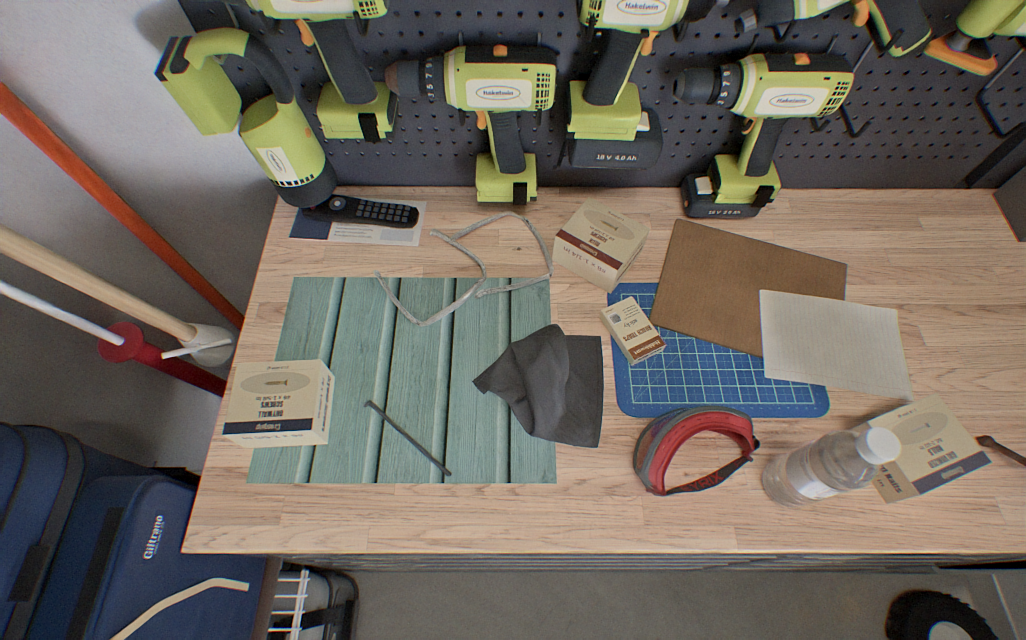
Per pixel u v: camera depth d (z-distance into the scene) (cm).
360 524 64.8
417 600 140.6
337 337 76.6
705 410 64.2
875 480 66.7
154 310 67.5
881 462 49.6
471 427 70.5
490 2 62.5
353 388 72.9
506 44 67.3
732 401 72.3
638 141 71.7
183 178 94.6
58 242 87.7
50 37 70.7
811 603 141.0
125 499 56.5
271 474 67.4
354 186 96.5
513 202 80.7
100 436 96.8
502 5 62.8
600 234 77.9
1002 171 87.4
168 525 61.5
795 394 72.9
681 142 81.8
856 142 81.8
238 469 67.8
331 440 69.5
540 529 64.7
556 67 70.2
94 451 61.8
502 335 77.0
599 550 63.7
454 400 72.2
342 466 67.9
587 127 69.3
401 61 66.1
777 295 79.7
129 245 104.0
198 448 127.1
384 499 66.2
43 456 53.7
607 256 76.0
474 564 102.3
